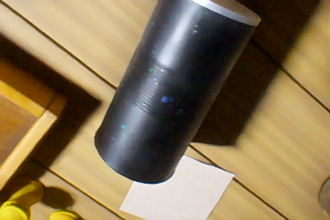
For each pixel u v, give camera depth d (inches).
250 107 17.42
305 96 17.23
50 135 17.95
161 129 13.29
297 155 18.31
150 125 13.27
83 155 18.33
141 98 13.25
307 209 19.43
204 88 12.99
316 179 18.79
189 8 12.09
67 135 17.95
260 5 15.79
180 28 12.30
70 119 17.65
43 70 16.81
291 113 17.53
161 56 12.73
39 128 15.55
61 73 16.86
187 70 12.54
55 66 16.74
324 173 18.67
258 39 16.30
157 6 13.37
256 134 17.91
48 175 18.73
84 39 16.31
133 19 16.01
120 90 14.22
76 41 16.34
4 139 17.48
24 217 17.04
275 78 16.92
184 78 12.64
